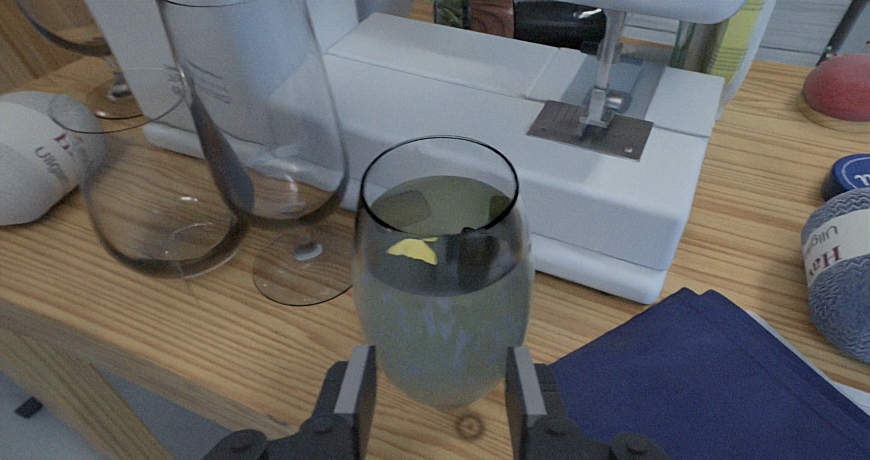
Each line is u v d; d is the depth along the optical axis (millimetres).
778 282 362
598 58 323
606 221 319
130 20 370
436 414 303
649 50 573
